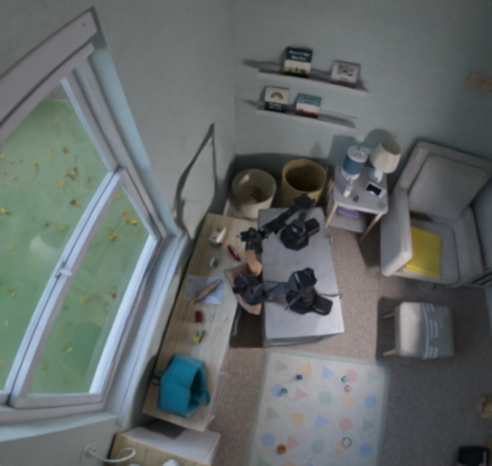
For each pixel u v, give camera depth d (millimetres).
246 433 1769
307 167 2483
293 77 1720
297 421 1806
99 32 598
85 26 540
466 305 2238
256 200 2810
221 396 1909
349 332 2161
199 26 1149
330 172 2362
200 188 1780
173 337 1563
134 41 738
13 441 483
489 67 1312
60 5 441
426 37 1323
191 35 1100
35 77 458
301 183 2661
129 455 1003
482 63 1312
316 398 1893
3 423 532
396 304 2273
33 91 493
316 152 2385
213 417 1756
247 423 1807
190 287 1725
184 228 1630
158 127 1050
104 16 580
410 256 1863
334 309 1683
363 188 2192
